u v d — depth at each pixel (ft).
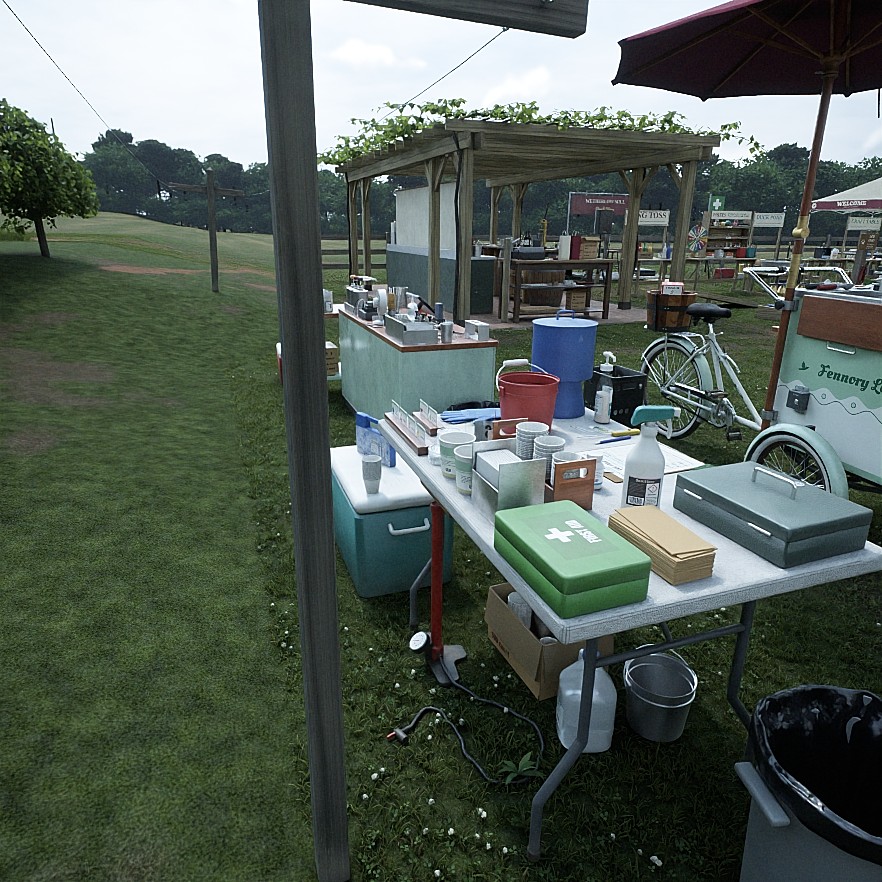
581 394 7.045
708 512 4.432
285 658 6.779
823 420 9.220
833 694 4.331
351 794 5.163
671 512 4.687
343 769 4.183
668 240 63.226
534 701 6.194
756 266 54.682
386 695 6.257
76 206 28.660
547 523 3.917
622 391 13.326
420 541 7.880
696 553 3.739
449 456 5.204
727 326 30.253
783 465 12.457
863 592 8.053
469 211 27.180
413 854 4.674
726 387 18.344
